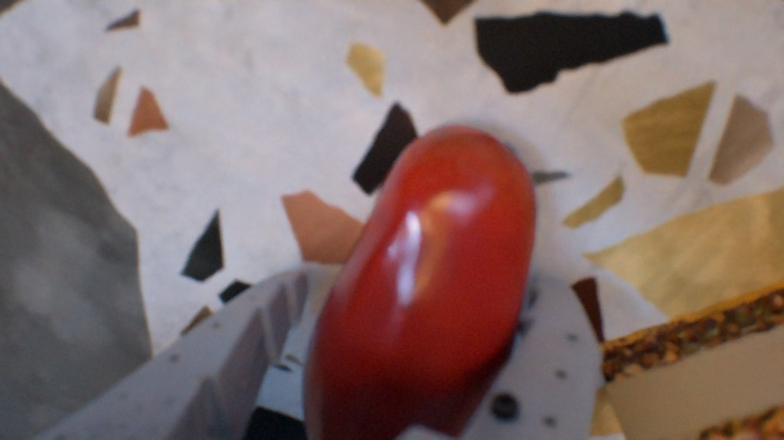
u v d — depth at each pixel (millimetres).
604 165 114
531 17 101
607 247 122
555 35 103
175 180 120
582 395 78
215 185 120
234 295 133
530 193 94
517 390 79
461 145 93
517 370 83
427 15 102
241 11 103
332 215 122
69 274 132
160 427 75
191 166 118
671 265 124
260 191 120
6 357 146
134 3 103
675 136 110
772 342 112
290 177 118
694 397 111
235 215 123
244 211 122
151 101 112
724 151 111
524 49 104
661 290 127
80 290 134
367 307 94
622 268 125
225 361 89
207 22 104
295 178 118
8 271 133
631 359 125
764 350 112
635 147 112
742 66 103
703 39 102
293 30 104
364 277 94
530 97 108
